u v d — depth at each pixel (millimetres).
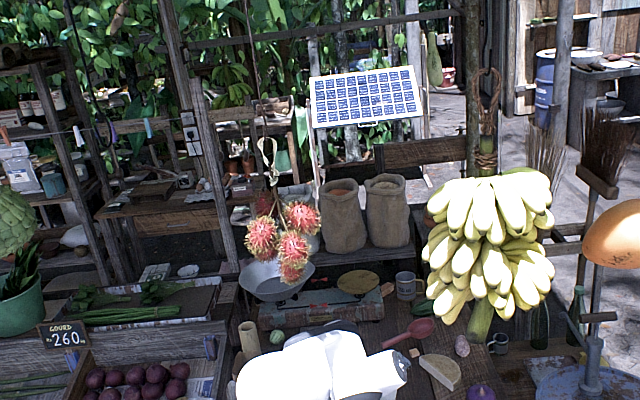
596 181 1748
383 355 1126
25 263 1733
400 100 4696
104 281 3179
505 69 6691
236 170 4848
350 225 3096
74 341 1668
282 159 4703
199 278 1922
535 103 5985
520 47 6200
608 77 4821
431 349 1590
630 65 4881
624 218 903
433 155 3388
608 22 6081
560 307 3007
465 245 822
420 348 1600
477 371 1483
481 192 778
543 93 5783
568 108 5329
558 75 5132
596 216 3942
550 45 6189
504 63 6706
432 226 3047
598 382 1466
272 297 1655
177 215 2995
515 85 6383
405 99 4696
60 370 1743
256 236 844
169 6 2978
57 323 1639
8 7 4976
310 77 5376
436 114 7100
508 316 851
